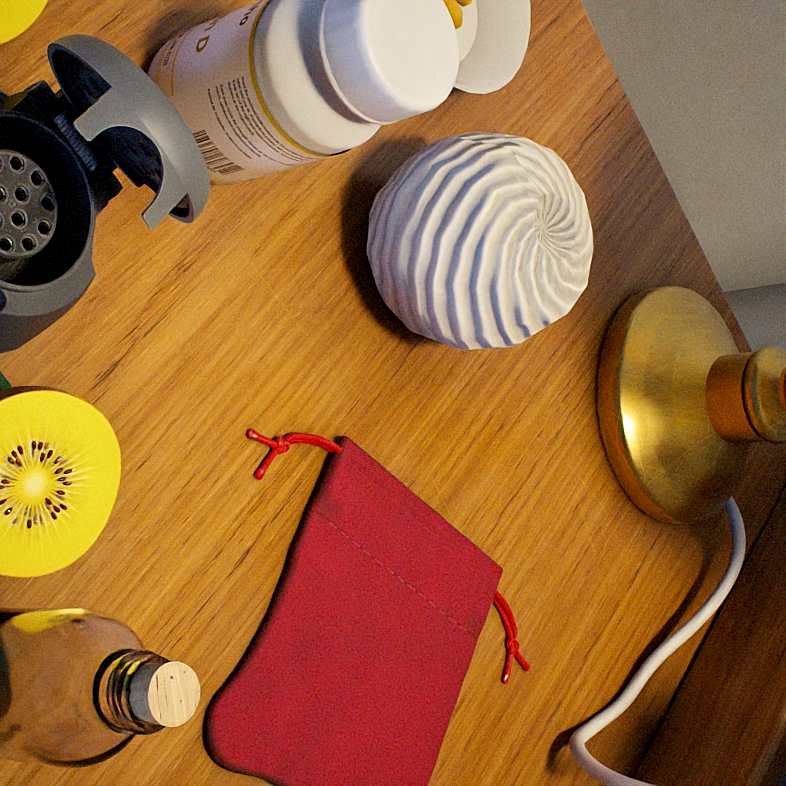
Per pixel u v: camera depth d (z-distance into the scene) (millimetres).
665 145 958
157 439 481
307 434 523
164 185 374
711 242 988
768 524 743
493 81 594
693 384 655
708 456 662
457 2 593
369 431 551
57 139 412
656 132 955
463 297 520
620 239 680
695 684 673
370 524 538
